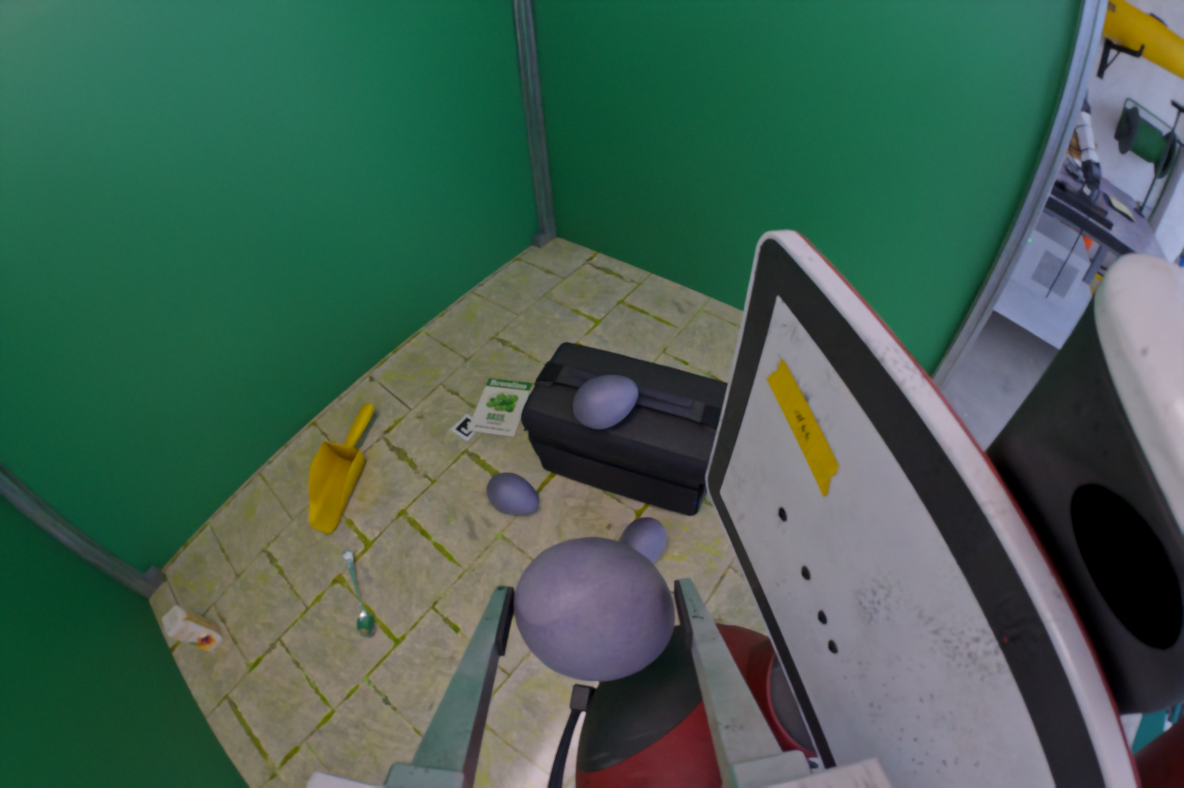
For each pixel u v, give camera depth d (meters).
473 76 0.769
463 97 0.777
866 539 0.119
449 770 0.090
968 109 0.465
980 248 0.573
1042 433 0.059
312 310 0.723
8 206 0.224
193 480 0.612
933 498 0.091
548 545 0.654
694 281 0.991
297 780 0.396
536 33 0.792
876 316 0.110
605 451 0.586
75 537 0.393
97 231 0.358
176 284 0.494
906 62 0.481
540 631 0.153
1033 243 1.624
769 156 0.712
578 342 0.917
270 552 0.628
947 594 0.087
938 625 0.090
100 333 0.407
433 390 0.849
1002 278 0.550
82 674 0.244
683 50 0.668
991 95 0.430
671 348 0.899
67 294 0.344
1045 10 0.303
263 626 0.544
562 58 0.804
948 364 0.696
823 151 0.649
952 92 0.465
